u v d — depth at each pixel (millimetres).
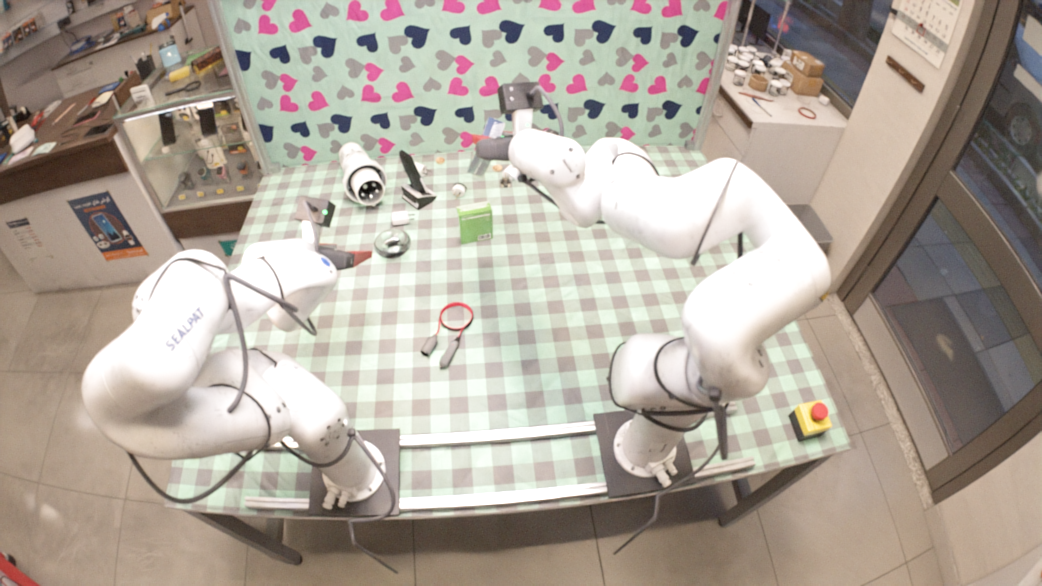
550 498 873
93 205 1773
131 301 2103
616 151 694
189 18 2875
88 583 1189
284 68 1303
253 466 907
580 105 1517
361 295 1211
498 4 1243
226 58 1214
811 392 1026
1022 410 1037
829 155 2011
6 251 1834
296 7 1169
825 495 1531
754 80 2020
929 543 1327
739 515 1358
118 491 1471
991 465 1149
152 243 2008
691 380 568
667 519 1523
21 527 1243
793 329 1147
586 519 1534
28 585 930
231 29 1177
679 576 1389
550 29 1313
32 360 1818
